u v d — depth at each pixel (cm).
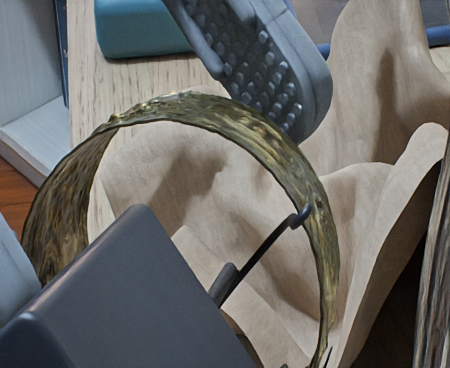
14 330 17.3
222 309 58.1
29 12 202.1
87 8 82.5
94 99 74.5
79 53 78.4
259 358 57.9
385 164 58.1
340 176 58.1
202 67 76.5
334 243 32.7
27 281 28.3
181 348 20.7
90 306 18.7
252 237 58.0
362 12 61.5
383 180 58.0
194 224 60.0
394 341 58.3
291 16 33.7
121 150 59.0
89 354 17.9
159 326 20.5
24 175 210.4
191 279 22.9
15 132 204.3
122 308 19.7
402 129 63.1
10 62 202.7
